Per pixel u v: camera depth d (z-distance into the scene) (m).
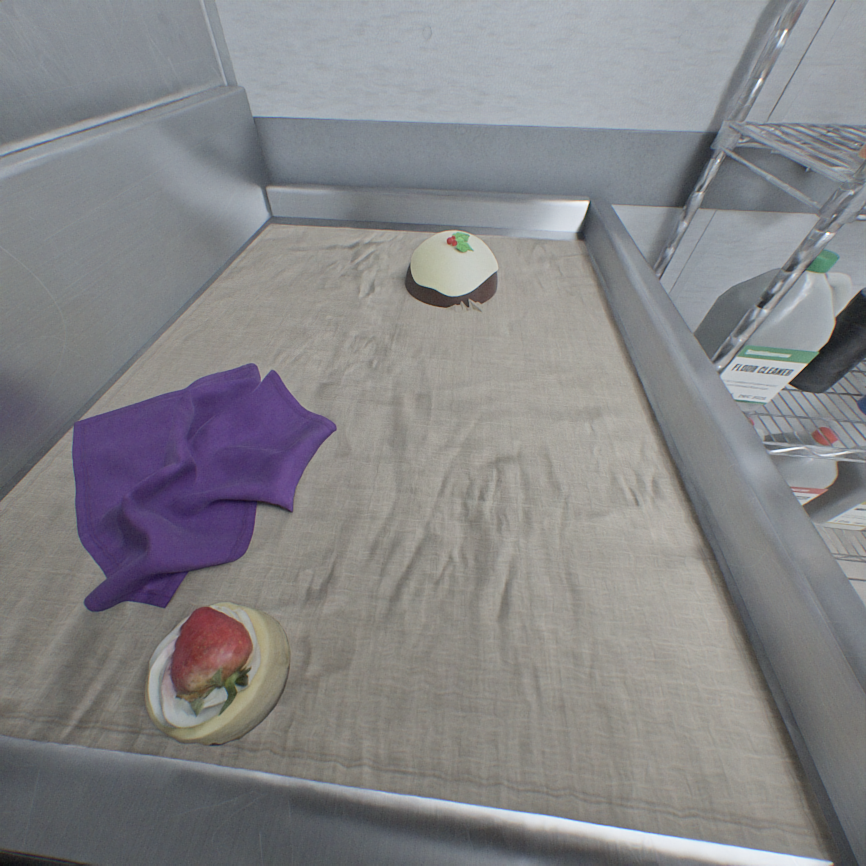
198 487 0.346
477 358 0.477
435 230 0.746
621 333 0.516
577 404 0.424
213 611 0.224
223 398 0.394
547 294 0.584
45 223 0.363
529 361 0.473
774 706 0.243
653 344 0.448
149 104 0.513
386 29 0.601
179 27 0.552
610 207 0.685
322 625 0.272
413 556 0.306
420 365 0.467
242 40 0.630
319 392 0.433
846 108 0.613
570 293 0.586
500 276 0.621
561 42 0.591
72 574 0.294
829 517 1.021
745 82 0.603
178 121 0.516
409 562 0.303
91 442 0.380
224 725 0.206
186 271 0.557
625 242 0.585
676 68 0.599
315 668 0.254
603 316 0.544
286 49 0.632
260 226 0.749
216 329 0.514
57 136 0.402
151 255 0.491
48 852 0.199
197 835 0.204
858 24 0.545
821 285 0.595
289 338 0.501
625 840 0.204
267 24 0.612
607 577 0.296
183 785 0.217
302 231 0.735
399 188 0.745
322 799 0.213
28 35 0.368
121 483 0.346
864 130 0.579
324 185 0.753
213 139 0.589
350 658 0.258
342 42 0.618
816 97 0.607
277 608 0.279
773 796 0.215
